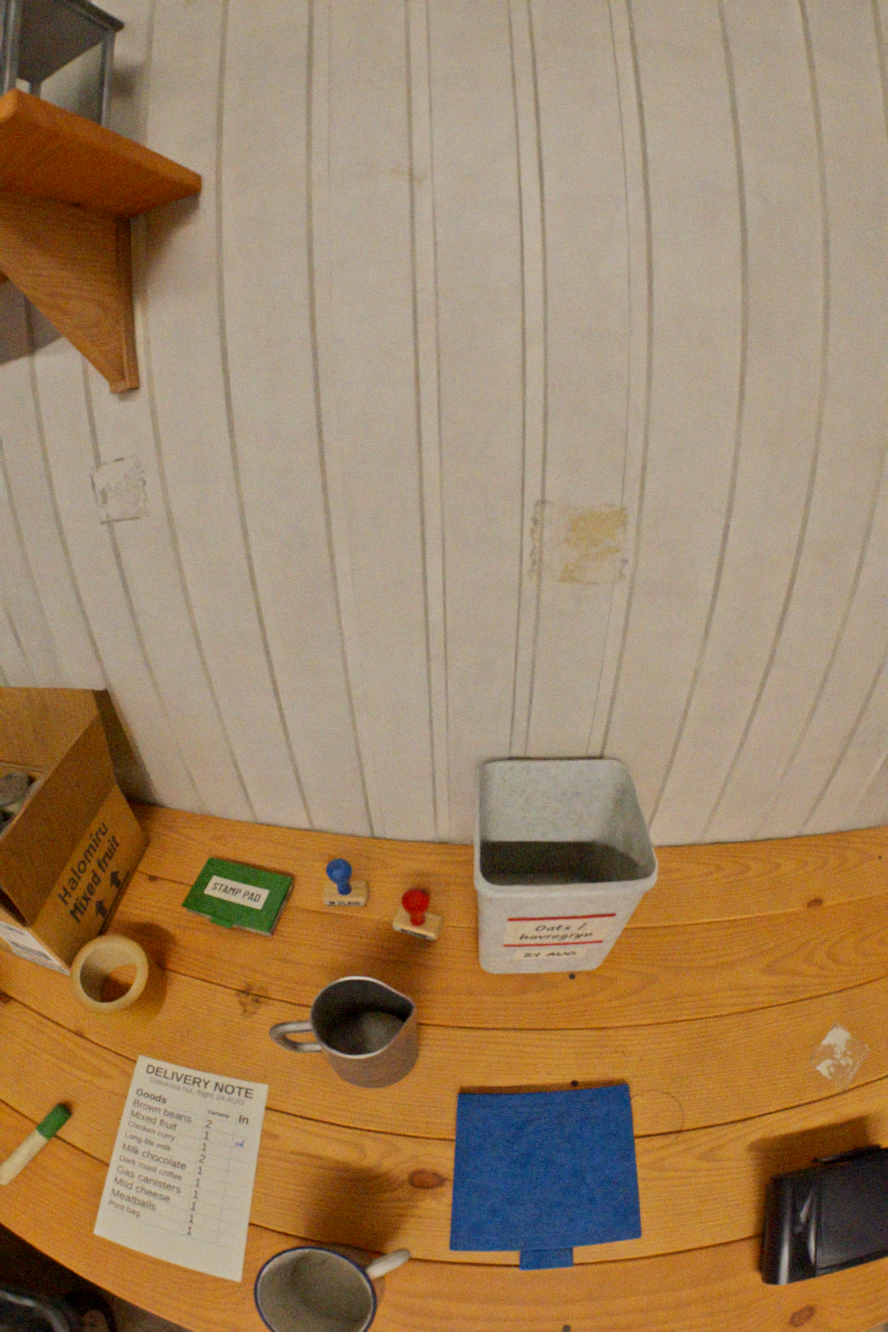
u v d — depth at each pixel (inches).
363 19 7.12
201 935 19.79
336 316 13.56
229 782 25.00
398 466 16.09
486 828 21.21
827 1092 11.06
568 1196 9.91
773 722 19.56
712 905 20.35
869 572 15.43
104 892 19.56
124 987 16.76
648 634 18.21
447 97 9.00
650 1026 15.74
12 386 14.76
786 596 16.81
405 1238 9.10
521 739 21.69
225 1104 13.03
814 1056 12.62
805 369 12.24
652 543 16.42
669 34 6.37
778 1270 5.44
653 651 18.54
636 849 16.91
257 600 19.43
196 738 23.64
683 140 8.80
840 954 16.32
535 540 17.20
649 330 12.86
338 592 19.02
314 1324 5.63
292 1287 6.97
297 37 7.49
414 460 15.94
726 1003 15.89
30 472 16.92
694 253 11.03
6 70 3.65
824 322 11.30
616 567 17.33
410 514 16.92
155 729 23.77
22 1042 12.96
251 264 12.59
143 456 16.44
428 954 19.61
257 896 21.26
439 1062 15.29
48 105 4.23
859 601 16.12
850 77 5.38
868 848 21.12
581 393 14.17
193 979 17.76
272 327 13.81
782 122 7.41
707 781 21.63
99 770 19.96
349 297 13.19
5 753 22.00
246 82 8.50
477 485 16.17
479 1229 9.13
